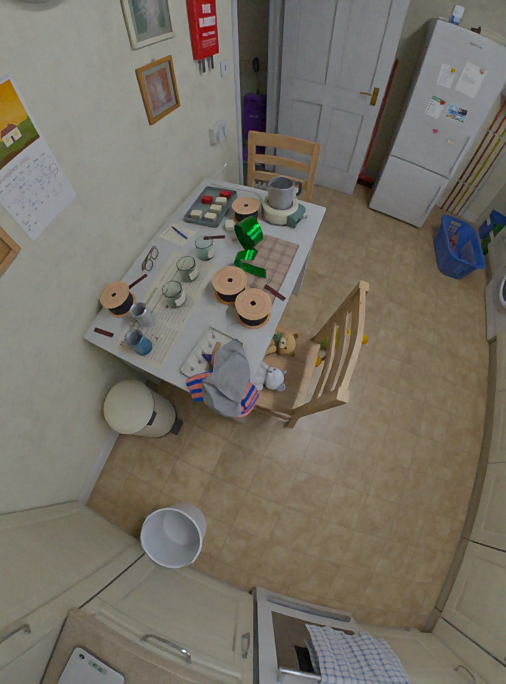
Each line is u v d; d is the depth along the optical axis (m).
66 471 1.104
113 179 0.810
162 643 0.526
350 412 1.567
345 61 1.306
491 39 0.689
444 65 0.949
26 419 0.797
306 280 1.951
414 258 2.055
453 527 1.233
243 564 1.226
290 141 1.212
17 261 0.598
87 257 0.861
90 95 0.543
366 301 1.878
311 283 1.940
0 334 0.617
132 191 0.927
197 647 0.560
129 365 1.315
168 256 1.111
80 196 0.715
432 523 1.261
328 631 0.732
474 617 0.702
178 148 1.049
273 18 1.175
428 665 0.572
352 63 1.300
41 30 0.299
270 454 1.481
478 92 0.974
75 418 1.087
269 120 2.017
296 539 1.281
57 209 0.655
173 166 1.083
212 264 1.087
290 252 1.107
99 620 0.511
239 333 0.962
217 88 1.050
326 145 2.016
